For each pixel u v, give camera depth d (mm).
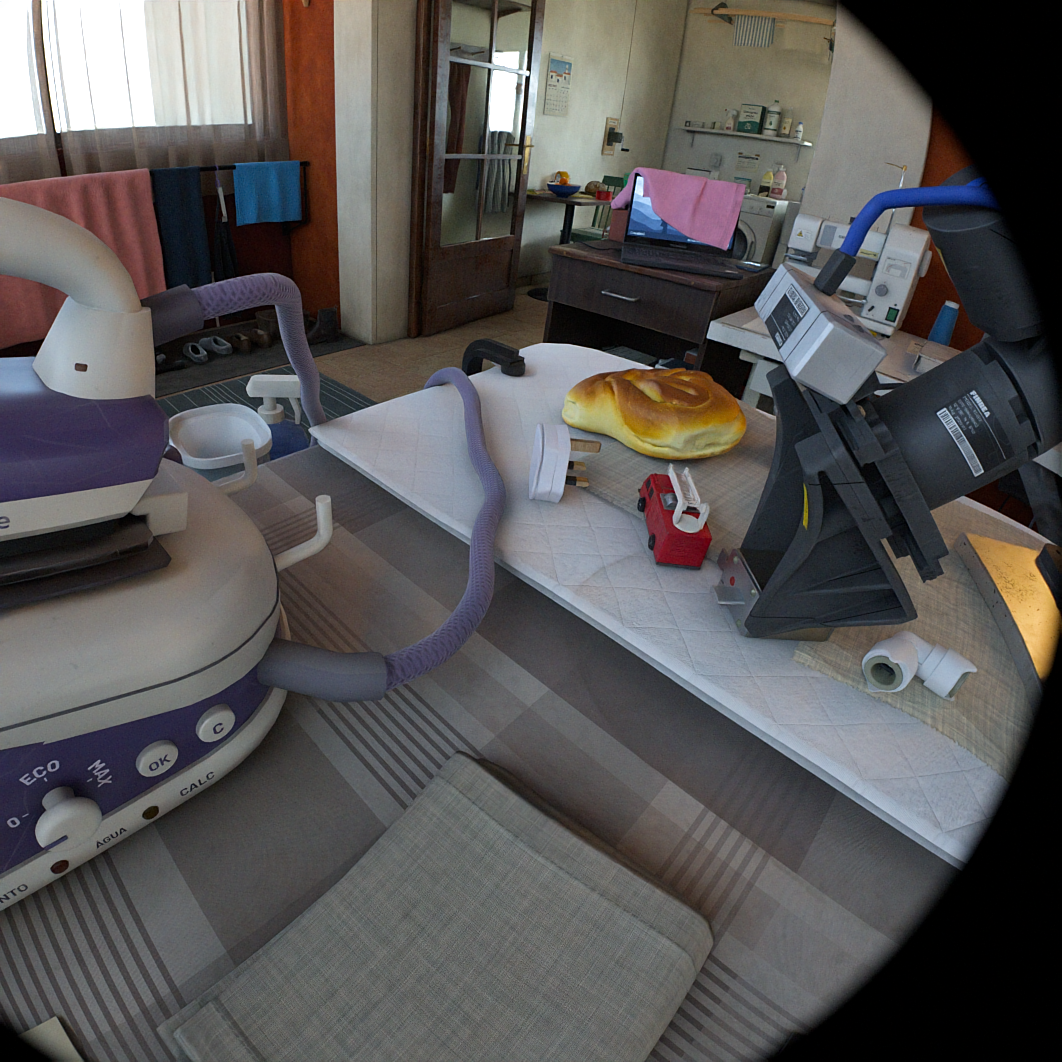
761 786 250
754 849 226
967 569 349
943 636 297
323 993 165
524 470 445
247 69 2891
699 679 278
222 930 198
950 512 409
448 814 215
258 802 242
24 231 183
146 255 2833
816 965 183
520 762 263
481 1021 159
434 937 181
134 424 213
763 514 309
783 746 258
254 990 163
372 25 2466
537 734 275
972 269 175
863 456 208
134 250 2792
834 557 248
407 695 293
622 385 467
